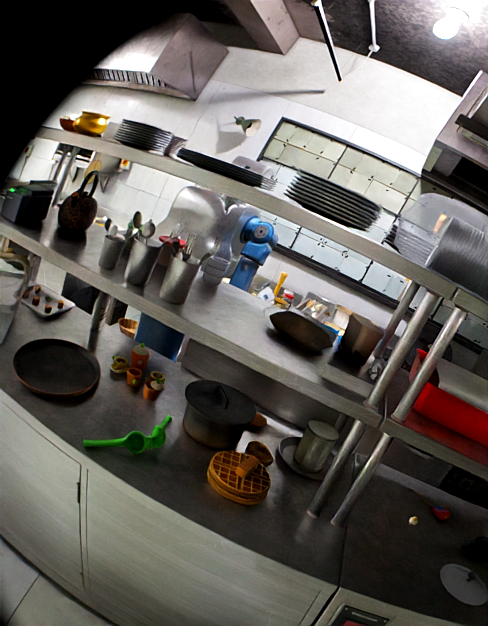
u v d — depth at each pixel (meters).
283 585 0.939
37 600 0.929
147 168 2.509
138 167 2.491
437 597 1.070
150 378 1.197
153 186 2.580
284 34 1.969
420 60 2.088
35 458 0.798
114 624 1.123
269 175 1.738
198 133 2.453
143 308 0.878
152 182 2.565
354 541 1.121
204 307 1.029
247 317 1.134
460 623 1.010
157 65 1.560
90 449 0.819
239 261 1.735
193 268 0.916
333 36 2.057
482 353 3.122
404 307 1.364
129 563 0.922
